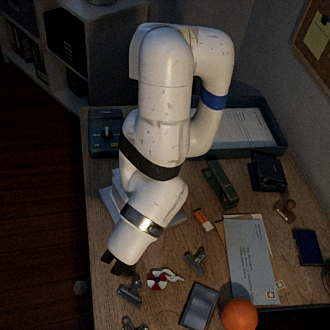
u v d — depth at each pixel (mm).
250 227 896
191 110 1154
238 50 1496
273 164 1011
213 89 601
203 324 711
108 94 1830
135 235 525
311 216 974
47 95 2126
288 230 926
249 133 1142
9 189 1648
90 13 1456
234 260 826
